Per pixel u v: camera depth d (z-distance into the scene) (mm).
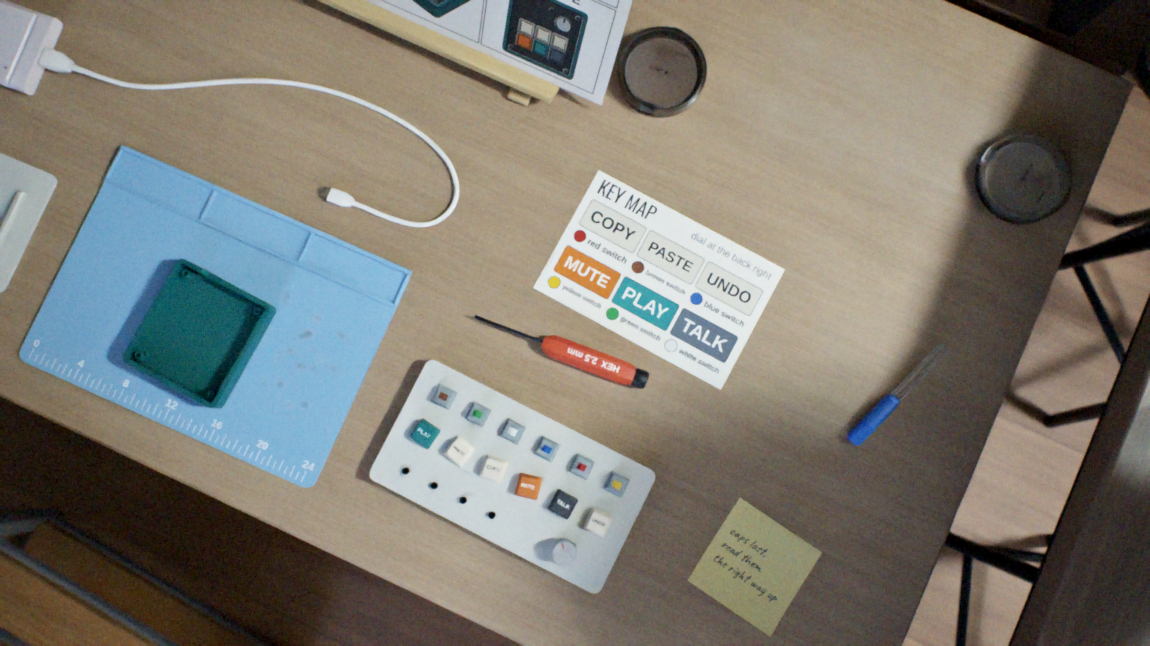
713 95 782
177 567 1510
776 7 789
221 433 752
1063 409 1533
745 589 740
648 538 746
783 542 745
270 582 1508
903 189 774
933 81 783
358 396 757
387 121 780
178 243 767
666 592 741
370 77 784
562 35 725
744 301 764
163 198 771
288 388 755
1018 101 781
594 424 755
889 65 784
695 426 754
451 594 742
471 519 735
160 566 1510
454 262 768
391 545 745
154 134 779
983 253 768
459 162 776
